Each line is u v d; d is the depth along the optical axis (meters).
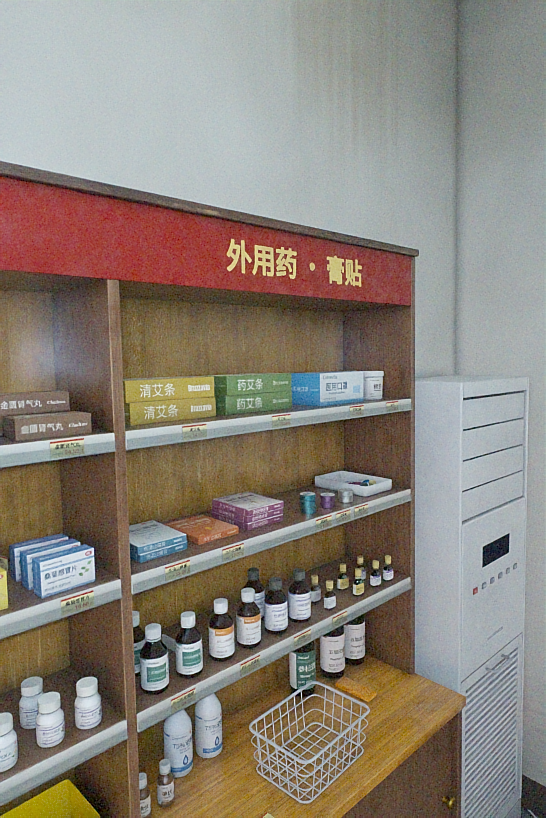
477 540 1.820
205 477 1.449
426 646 1.858
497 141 2.137
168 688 1.130
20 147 1.114
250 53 1.504
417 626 1.879
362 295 1.451
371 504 1.523
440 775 1.572
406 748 1.385
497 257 2.168
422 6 2.045
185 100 1.371
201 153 1.411
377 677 1.689
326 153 1.728
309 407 1.400
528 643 2.184
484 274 2.211
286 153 1.612
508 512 1.971
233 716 1.518
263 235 1.207
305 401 1.458
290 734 1.416
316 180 1.703
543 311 2.057
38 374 1.145
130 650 1.035
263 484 1.591
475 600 1.830
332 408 1.393
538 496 2.117
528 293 2.092
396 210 1.993
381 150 1.917
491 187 2.167
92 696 1.012
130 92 1.271
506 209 2.130
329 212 1.750
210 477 1.460
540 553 2.126
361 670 1.728
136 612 1.190
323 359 1.742
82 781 1.212
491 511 1.891
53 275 0.918
